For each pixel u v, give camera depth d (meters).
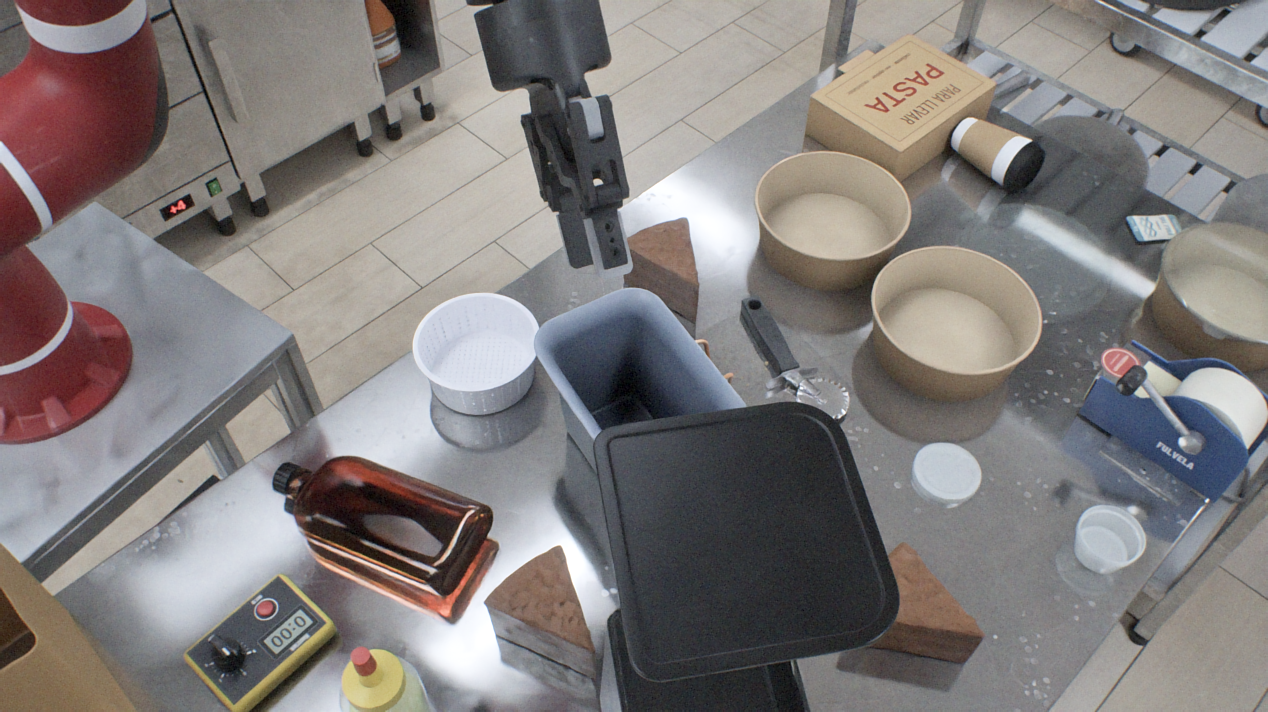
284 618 0.920
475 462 1.050
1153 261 1.226
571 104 0.576
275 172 2.608
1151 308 1.181
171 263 1.343
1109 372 1.046
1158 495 1.032
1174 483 1.037
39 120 0.946
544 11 0.590
